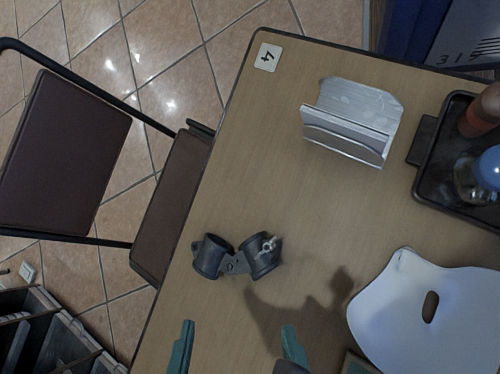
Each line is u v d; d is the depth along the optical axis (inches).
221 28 54.40
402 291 13.88
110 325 55.16
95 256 58.74
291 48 17.89
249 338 16.51
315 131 14.63
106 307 56.02
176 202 31.36
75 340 53.04
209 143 30.95
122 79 62.44
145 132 58.11
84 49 68.64
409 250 13.33
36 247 65.75
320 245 15.73
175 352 9.00
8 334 47.67
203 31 55.90
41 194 24.53
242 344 16.62
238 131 18.51
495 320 12.20
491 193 13.05
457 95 13.82
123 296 54.89
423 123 14.02
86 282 58.75
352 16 45.29
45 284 63.11
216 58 53.92
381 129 15.22
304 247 16.03
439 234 13.74
